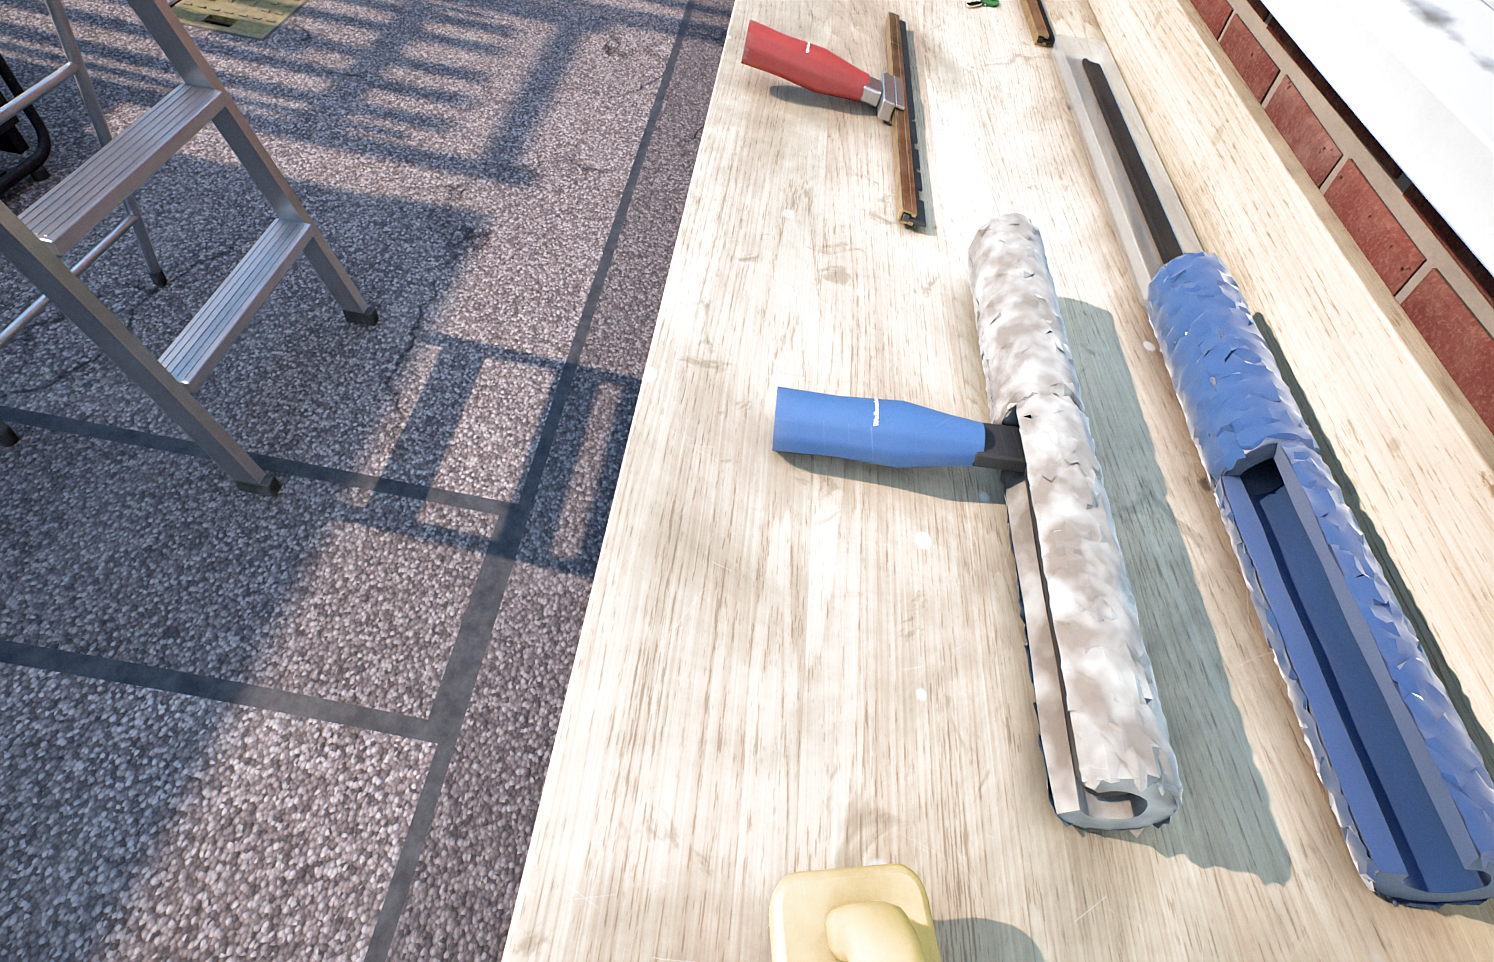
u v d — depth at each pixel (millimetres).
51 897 963
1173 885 310
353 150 2009
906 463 409
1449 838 309
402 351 1584
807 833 309
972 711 347
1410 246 441
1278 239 512
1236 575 407
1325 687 345
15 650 1142
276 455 1396
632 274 1804
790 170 611
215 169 1900
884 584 384
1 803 1021
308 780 1067
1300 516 383
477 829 1049
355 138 2044
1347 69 442
